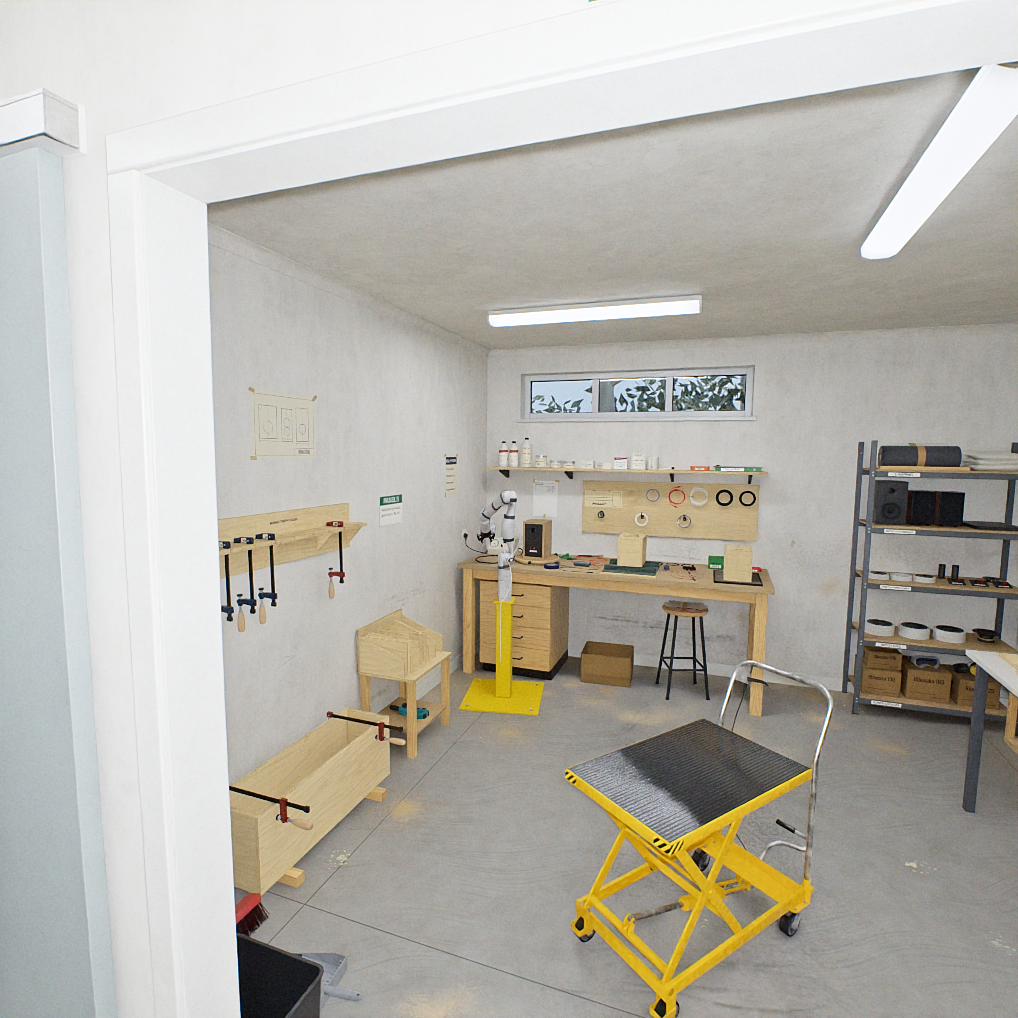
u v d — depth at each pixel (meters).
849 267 2.599
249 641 2.514
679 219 2.095
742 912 2.139
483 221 2.135
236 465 2.407
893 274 2.688
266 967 1.485
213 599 0.961
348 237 2.306
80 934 0.936
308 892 2.218
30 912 0.980
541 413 4.875
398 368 3.572
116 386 0.870
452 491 4.365
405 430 3.683
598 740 3.434
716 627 4.445
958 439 3.808
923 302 3.167
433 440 4.046
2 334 0.872
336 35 0.692
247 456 2.461
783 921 2.019
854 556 4.051
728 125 1.487
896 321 3.626
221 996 1.006
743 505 4.246
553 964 1.914
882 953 1.957
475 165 1.715
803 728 3.599
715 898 1.785
